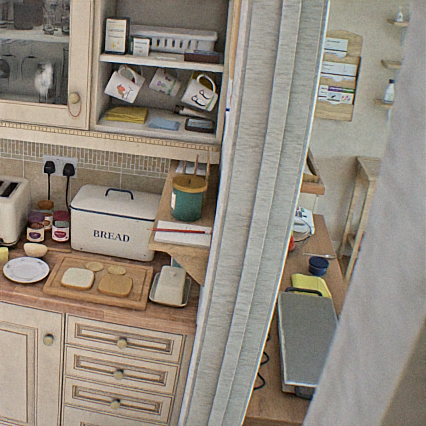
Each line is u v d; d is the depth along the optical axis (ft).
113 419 6.402
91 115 6.184
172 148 5.980
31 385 6.617
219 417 3.988
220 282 3.653
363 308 0.379
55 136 6.326
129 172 7.346
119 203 6.753
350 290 0.472
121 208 6.657
